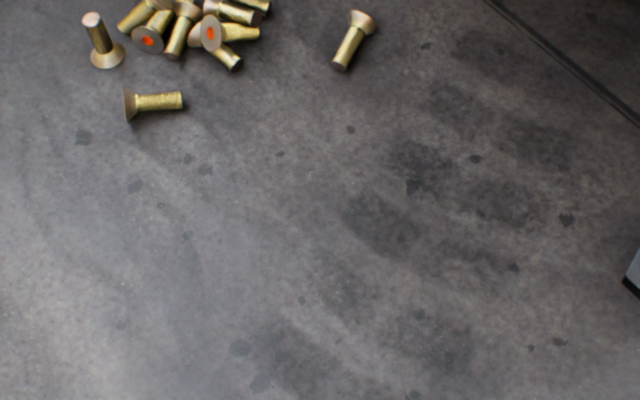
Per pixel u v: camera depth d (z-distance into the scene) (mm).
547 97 700
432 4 760
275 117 713
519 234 641
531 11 747
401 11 759
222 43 736
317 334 615
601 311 606
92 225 676
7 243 675
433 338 606
